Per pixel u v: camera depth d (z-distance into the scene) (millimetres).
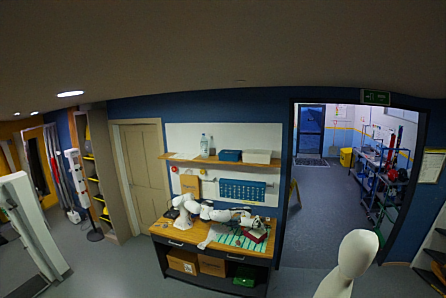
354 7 170
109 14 194
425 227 1405
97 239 2695
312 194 4156
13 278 1589
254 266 2184
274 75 949
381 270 1616
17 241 2083
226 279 2001
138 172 2667
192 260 2048
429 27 174
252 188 1863
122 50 373
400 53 282
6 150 2237
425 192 1341
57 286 1491
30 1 118
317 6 200
